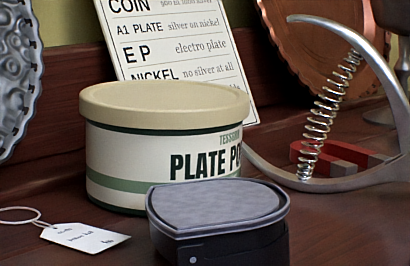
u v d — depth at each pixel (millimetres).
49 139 562
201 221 359
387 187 516
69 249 401
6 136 494
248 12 766
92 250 395
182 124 431
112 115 436
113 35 577
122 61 577
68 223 433
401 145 477
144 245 409
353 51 470
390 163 479
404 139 475
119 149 443
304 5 770
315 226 442
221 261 357
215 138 446
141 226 436
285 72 768
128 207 449
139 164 441
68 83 566
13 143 492
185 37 631
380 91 856
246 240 359
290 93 781
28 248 401
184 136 437
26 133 546
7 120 498
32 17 521
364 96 795
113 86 500
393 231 436
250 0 765
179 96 473
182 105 448
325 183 494
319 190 494
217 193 394
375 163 550
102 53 585
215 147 447
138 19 599
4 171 530
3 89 501
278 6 739
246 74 721
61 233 418
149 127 430
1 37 509
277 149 604
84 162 556
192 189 402
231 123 447
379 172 480
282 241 371
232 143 458
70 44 578
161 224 359
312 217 456
